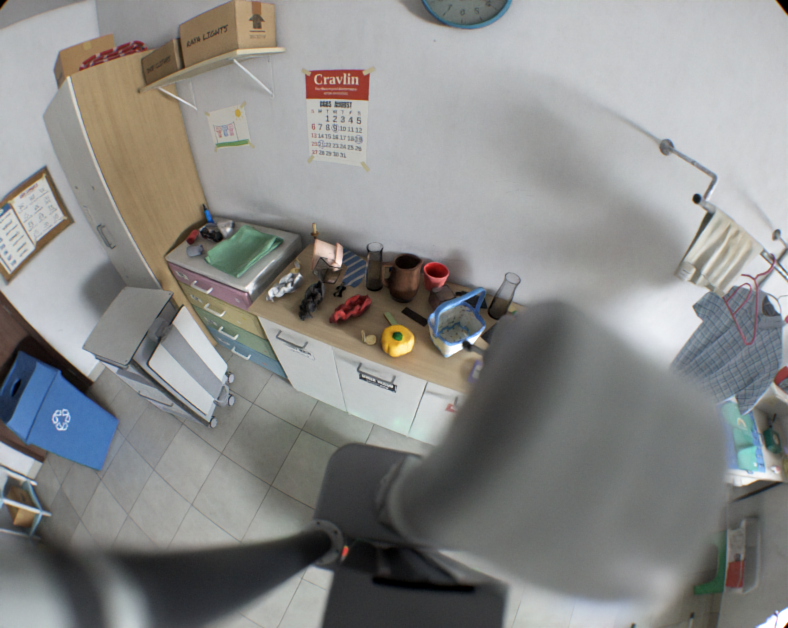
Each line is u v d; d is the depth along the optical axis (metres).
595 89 0.492
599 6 0.301
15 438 0.709
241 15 0.460
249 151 1.083
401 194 1.023
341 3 0.522
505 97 0.631
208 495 1.222
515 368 0.061
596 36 0.374
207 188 1.356
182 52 0.567
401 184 0.991
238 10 0.438
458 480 0.056
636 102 0.452
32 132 0.510
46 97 0.477
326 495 0.467
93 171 0.709
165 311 1.055
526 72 0.548
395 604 0.184
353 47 0.642
